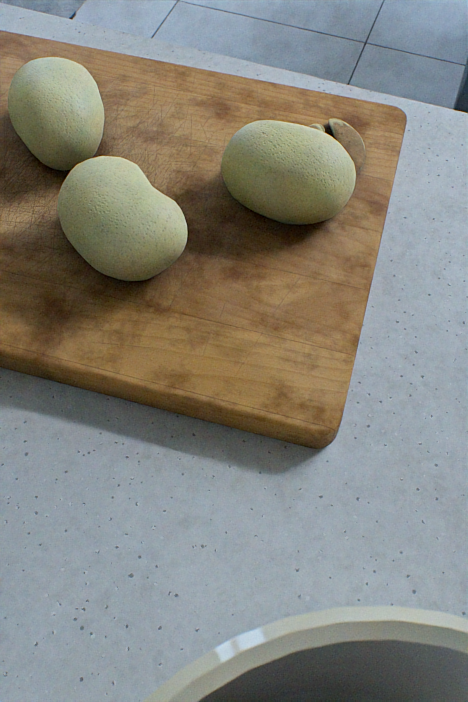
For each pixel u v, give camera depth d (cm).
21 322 37.3
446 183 46.5
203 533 33.4
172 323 37.5
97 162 37.9
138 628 31.0
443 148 48.4
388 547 33.2
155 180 43.3
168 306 38.1
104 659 30.3
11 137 45.2
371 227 41.5
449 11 216.5
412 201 45.6
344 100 47.9
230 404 34.9
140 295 38.5
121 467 35.1
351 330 37.5
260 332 37.3
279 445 35.9
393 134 46.1
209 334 37.2
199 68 49.5
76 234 36.8
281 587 32.1
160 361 36.2
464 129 49.5
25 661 30.2
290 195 38.8
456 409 37.3
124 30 207.8
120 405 37.0
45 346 36.5
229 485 34.7
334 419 34.6
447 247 43.5
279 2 217.4
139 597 31.7
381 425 36.7
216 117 46.6
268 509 34.1
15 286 38.6
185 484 34.7
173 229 36.3
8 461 35.2
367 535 33.5
